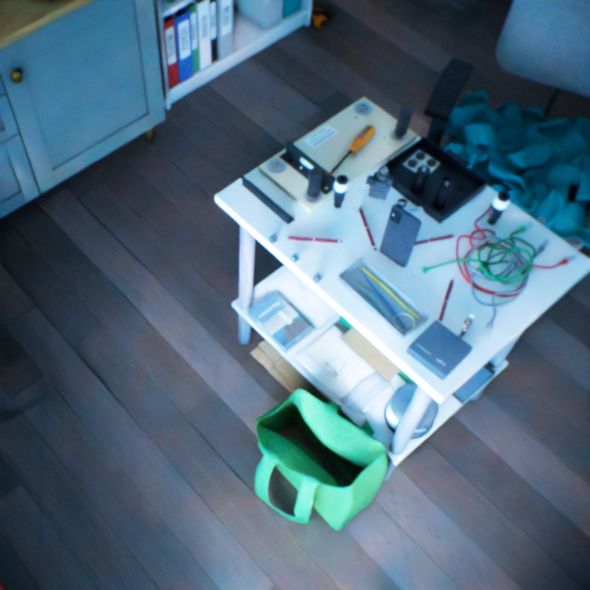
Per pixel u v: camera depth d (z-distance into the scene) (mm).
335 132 1880
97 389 2331
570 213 1970
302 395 1975
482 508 2104
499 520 2086
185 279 2536
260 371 2348
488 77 3004
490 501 2114
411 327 1596
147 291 2515
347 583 2010
